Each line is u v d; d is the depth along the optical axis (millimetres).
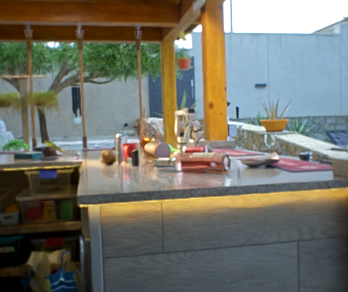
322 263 1345
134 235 1221
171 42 4651
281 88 11872
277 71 11821
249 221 1289
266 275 1309
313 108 12098
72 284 2035
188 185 1274
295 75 11934
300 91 11991
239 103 11653
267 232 1302
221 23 2952
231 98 11600
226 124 3000
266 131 6986
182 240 1250
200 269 1266
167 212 1237
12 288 2535
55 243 2389
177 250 1249
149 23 3714
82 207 2388
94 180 1458
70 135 10808
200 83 11405
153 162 2077
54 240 2388
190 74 11295
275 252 1311
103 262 1207
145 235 1227
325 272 1348
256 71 11699
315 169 1549
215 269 1275
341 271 1360
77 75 8344
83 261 1943
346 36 12178
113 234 1209
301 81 11980
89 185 1338
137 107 11106
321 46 12042
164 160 1688
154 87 11132
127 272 1223
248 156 2262
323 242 1341
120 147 2052
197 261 1263
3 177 2772
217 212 1267
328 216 1341
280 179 1344
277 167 1663
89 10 3583
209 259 1270
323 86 12122
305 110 12053
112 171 1726
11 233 2323
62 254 2252
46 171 2373
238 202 1278
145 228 1226
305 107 12048
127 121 11074
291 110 11968
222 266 1279
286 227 1314
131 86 11045
